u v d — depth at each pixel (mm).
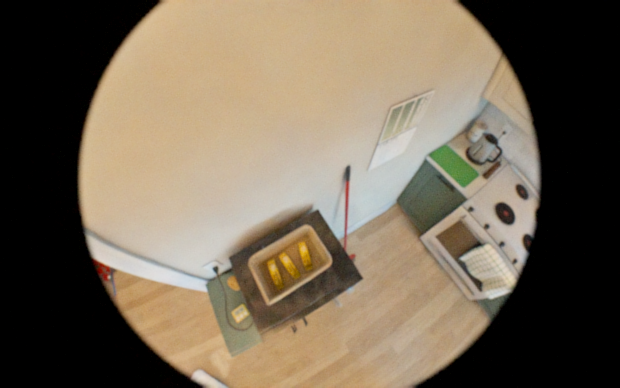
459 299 1708
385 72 608
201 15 284
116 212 463
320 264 874
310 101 546
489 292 1261
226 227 800
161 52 292
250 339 944
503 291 1135
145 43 267
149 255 666
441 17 534
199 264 919
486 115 1491
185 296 1788
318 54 451
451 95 978
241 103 446
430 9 493
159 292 1797
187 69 336
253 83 425
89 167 343
